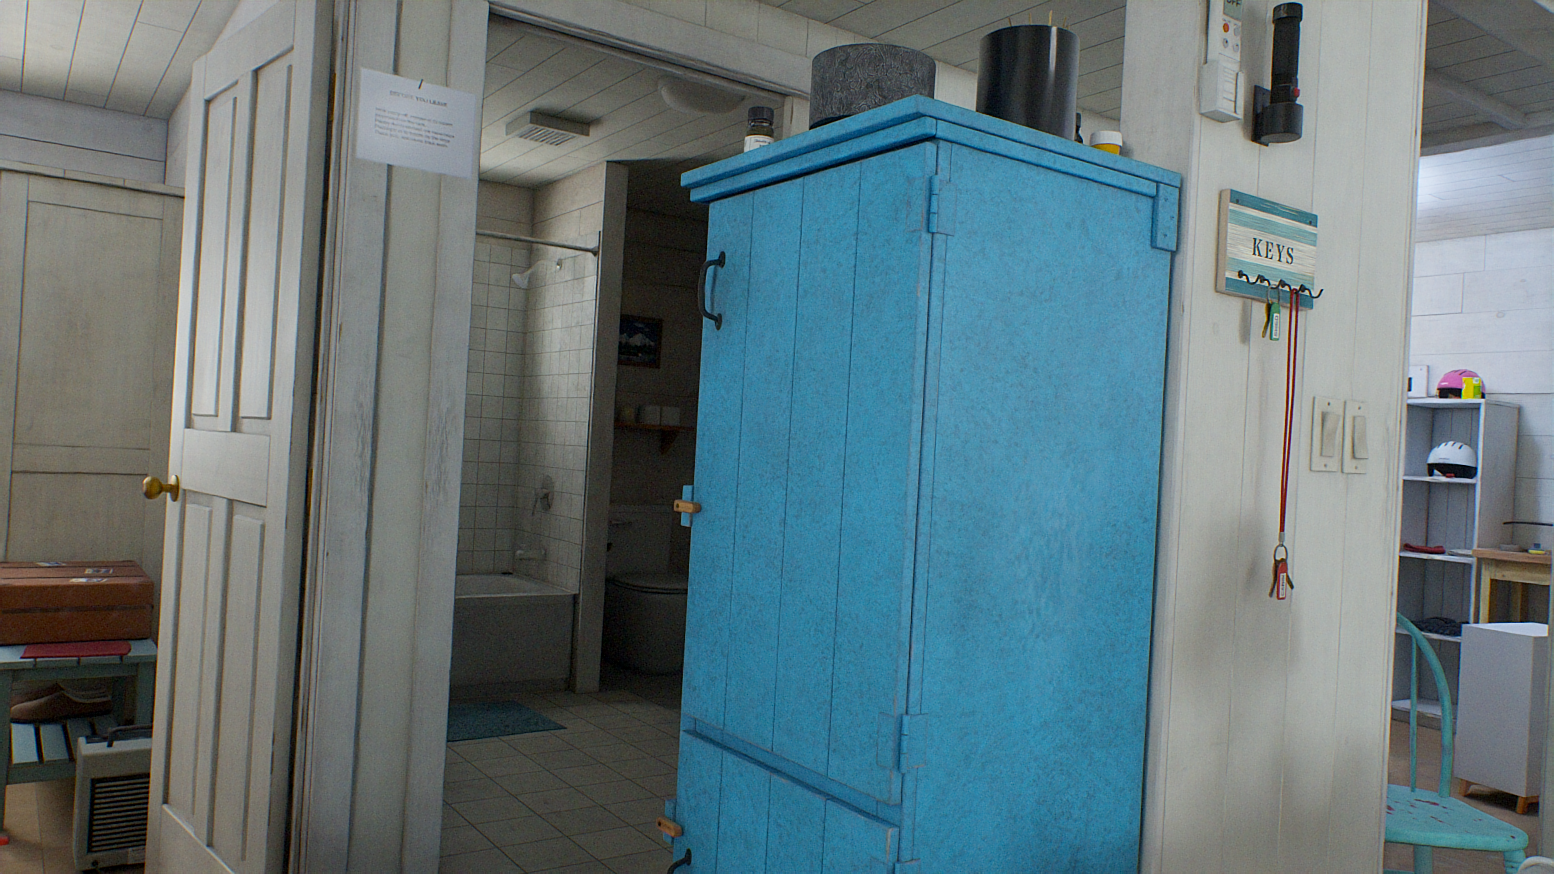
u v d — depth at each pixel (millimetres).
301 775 2056
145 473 3856
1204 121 1536
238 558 2291
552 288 5352
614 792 3589
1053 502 1389
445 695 2157
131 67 3999
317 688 2029
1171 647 1521
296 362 2099
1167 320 1535
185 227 2662
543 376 5388
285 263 2158
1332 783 1770
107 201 3771
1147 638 1502
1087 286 1415
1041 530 1378
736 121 4248
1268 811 1670
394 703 2118
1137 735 1496
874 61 1372
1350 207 1755
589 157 4917
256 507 2250
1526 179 4437
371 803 2098
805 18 2620
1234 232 1558
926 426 1265
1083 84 2971
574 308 5134
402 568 2119
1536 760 3932
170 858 2522
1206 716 1575
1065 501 1402
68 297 3719
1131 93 1604
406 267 2109
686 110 3873
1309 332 1698
